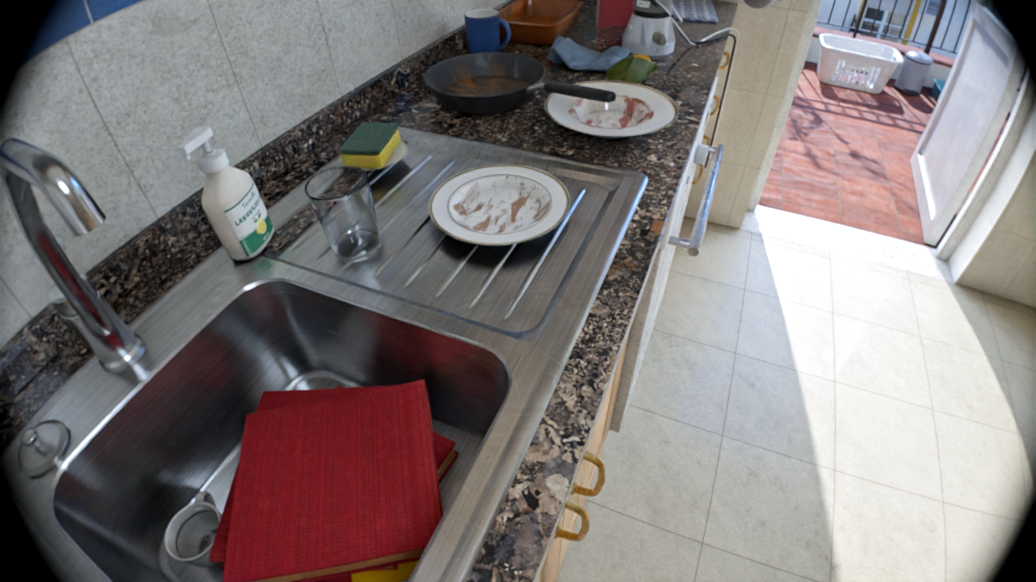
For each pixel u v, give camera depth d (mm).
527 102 924
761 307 1733
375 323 551
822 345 1597
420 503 451
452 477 570
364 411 529
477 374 530
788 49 1535
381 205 693
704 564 1127
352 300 546
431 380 579
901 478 1242
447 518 370
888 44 3365
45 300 487
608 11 1245
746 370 1538
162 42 538
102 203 528
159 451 496
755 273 1863
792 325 1666
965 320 1647
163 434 498
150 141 565
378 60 924
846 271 1857
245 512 444
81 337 439
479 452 410
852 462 1291
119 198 547
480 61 1011
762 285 1814
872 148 2586
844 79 3312
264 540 424
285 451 494
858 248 1957
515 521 370
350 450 494
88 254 527
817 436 1357
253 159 703
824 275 1844
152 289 573
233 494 485
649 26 1069
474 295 552
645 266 577
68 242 500
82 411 440
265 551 416
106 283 540
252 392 610
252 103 693
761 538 1162
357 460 486
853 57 3057
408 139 824
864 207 2171
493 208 665
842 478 1259
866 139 2664
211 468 567
